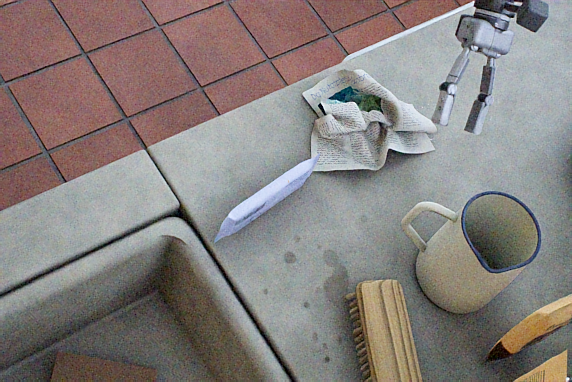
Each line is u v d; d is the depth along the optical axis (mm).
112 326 1145
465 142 1202
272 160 1117
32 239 995
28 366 1097
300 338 1014
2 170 1903
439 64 1257
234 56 2184
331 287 1053
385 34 2331
